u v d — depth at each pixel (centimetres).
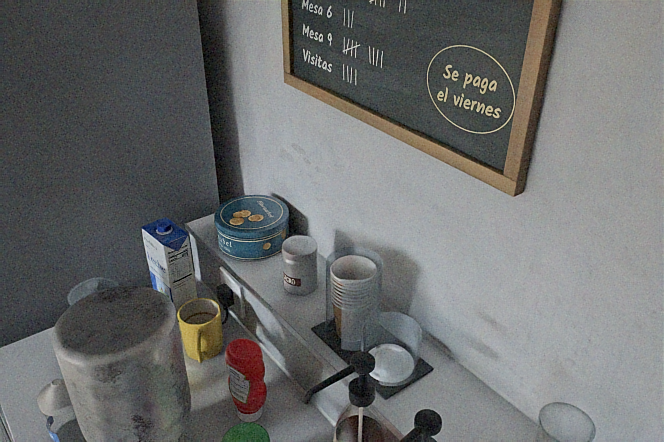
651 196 62.9
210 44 134.3
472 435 85.9
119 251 131.2
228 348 98.8
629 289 68.6
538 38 65.2
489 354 91.8
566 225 72.7
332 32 95.5
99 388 78.6
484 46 72.5
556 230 74.1
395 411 89.5
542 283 78.7
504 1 68.3
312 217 122.3
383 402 91.0
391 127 89.9
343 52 94.9
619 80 61.6
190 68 123.0
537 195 74.8
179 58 120.6
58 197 117.7
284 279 112.4
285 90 114.9
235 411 107.0
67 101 110.9
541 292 79.4
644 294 67.2
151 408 83.2
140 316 83.4
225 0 122.4
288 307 109.6
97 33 109.0
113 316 83.4
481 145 78.0
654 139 60.7
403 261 101.9
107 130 117.9
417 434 69.1
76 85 110.7
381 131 95.4
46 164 113.5
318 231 122.2
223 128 143.1
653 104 59.6
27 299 122.9
